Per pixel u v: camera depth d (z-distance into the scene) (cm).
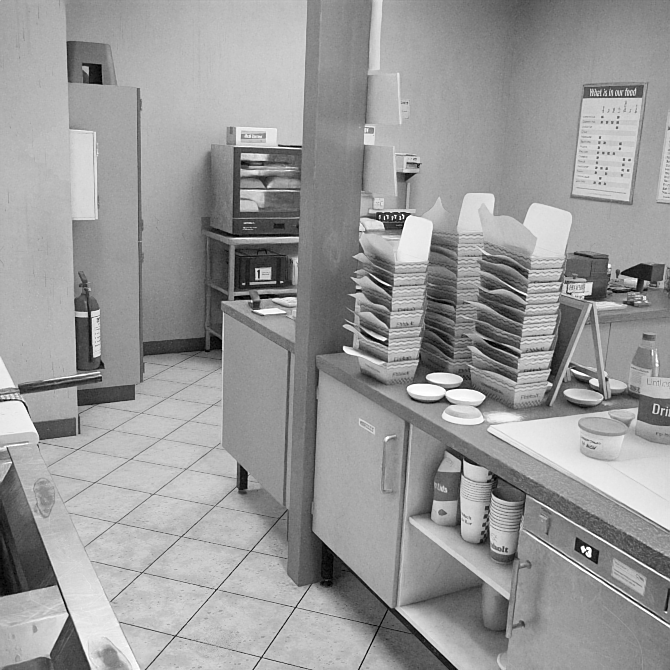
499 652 231.7
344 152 270.5
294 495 299.8
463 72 661.4
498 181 702.8
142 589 297.0
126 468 399.1
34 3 381.3
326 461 284.0
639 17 564.2
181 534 337.9
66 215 409.8
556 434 215.9
